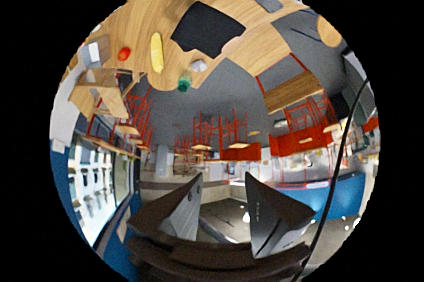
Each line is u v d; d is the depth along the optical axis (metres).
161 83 0.658
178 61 0.278
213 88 1.297
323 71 0.441
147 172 4.489
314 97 1.021
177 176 5.358
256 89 1.250
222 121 2.397
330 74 0.385
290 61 0.613
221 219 3.726
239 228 2.812
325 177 2.181
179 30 0.127
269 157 5.181
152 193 4.291
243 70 0.941
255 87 1.212
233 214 4.251
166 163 4.902
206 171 6.861
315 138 2.082
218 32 0.159
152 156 4.914
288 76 0.851
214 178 7.113
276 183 4.610
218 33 0.163
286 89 0.403
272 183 4.833
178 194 0.054
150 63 0.249
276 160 4.553
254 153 4.393
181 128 2.815
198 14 0.085
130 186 2.472
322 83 0.640
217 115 2.105
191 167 5.952
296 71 0.714
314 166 2.906
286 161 4.416
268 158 5.227
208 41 0.191
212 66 0.319
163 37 0.153
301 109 1.438
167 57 0.246
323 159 2.515
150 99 1.321
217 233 2.006
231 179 6.400
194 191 0.070
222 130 3.009
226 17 0.101
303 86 0.305
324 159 2.462
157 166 4.548
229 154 5.887
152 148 4.678
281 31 0.292
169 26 0.116
